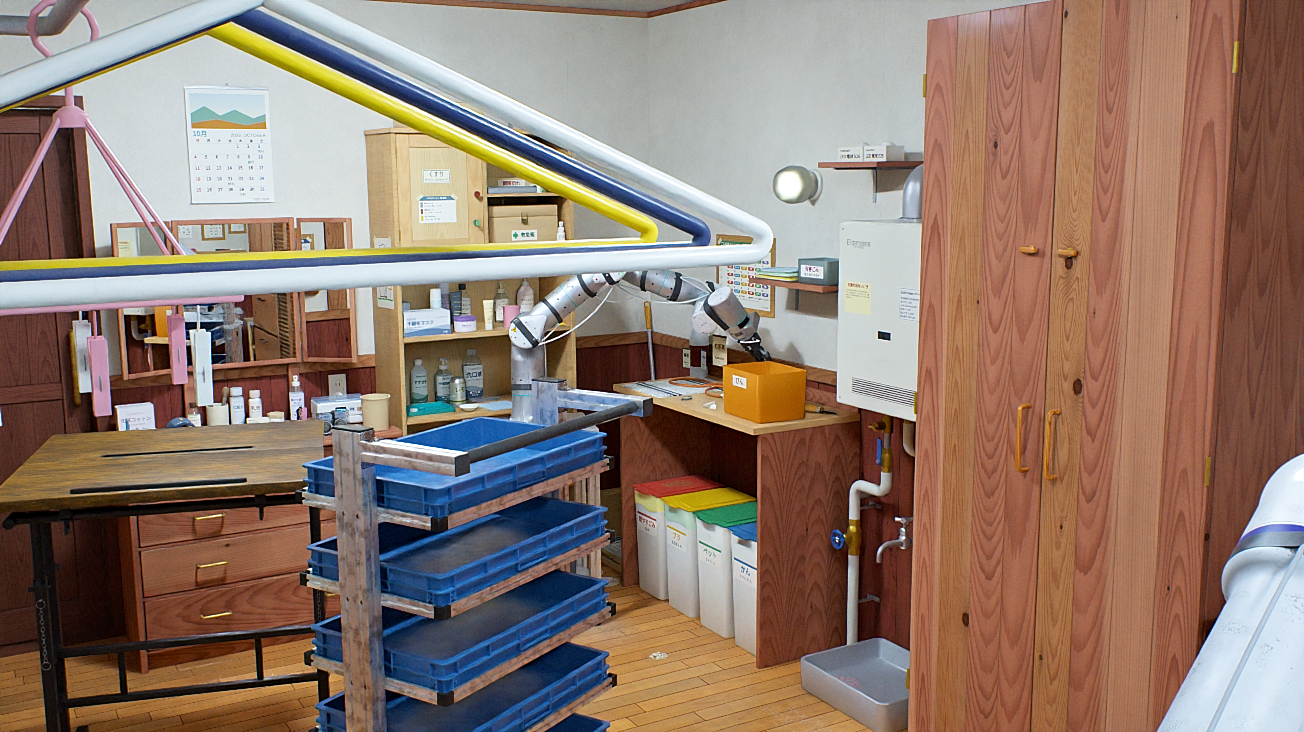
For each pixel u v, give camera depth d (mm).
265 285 391
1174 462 2631
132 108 4357
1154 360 2653
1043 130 2864
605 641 4475
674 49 5169
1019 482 3025
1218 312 2509
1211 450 2558
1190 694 995
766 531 4149
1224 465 2585
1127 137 2664
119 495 2923
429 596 2464
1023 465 3008
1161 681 2709
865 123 4146
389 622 2873
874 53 4076
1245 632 1018
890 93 4024
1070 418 2868
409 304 4846
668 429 5056
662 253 464
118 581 4538
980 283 3083
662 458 5061
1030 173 2909
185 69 4427
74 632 4609
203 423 4618
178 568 4229
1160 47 2574
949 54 3107
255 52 466
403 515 2455
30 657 4375
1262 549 1070
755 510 4574
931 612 3347
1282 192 2558
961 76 3077
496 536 2925
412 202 4577
